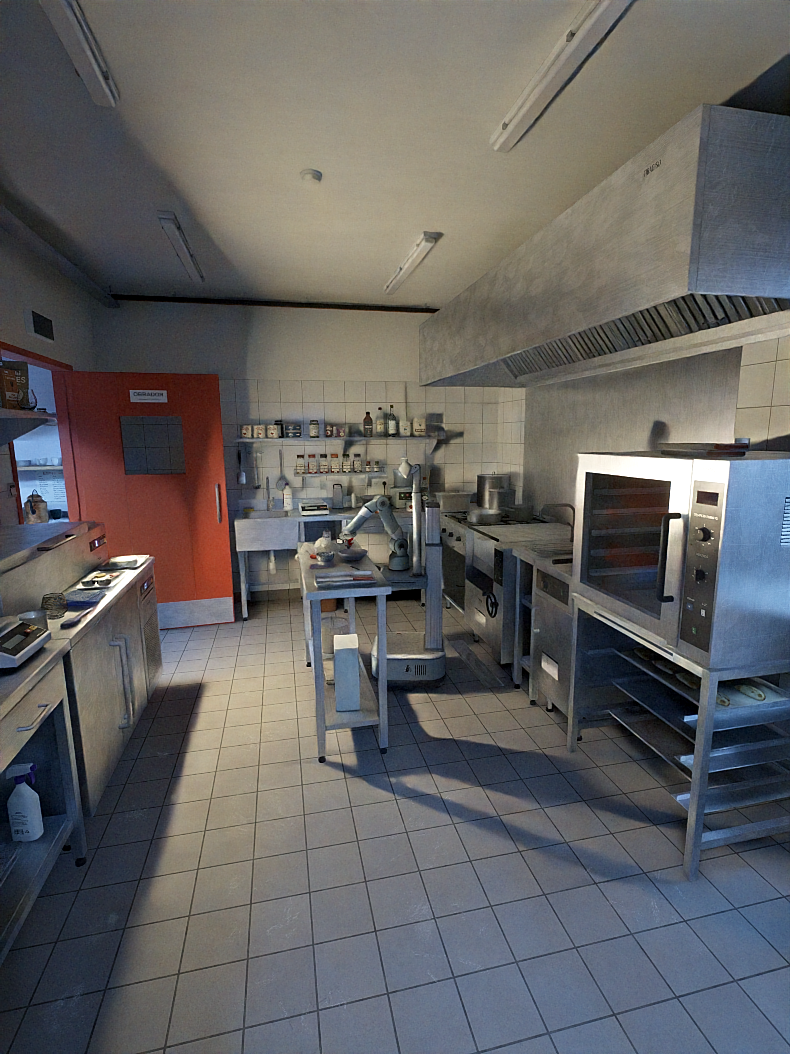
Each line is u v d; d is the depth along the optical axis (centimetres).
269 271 395.6
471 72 180.4
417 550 315.9
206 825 219.4
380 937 169.7
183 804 232.1
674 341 282.1
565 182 259.9
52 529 252.5
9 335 306.8
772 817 221.0
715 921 174.2
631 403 337.4
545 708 310.4
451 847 206.5
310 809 228.2
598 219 198.5
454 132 216.0
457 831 214.8
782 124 155.6
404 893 185.9
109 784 245.9
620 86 188.4
